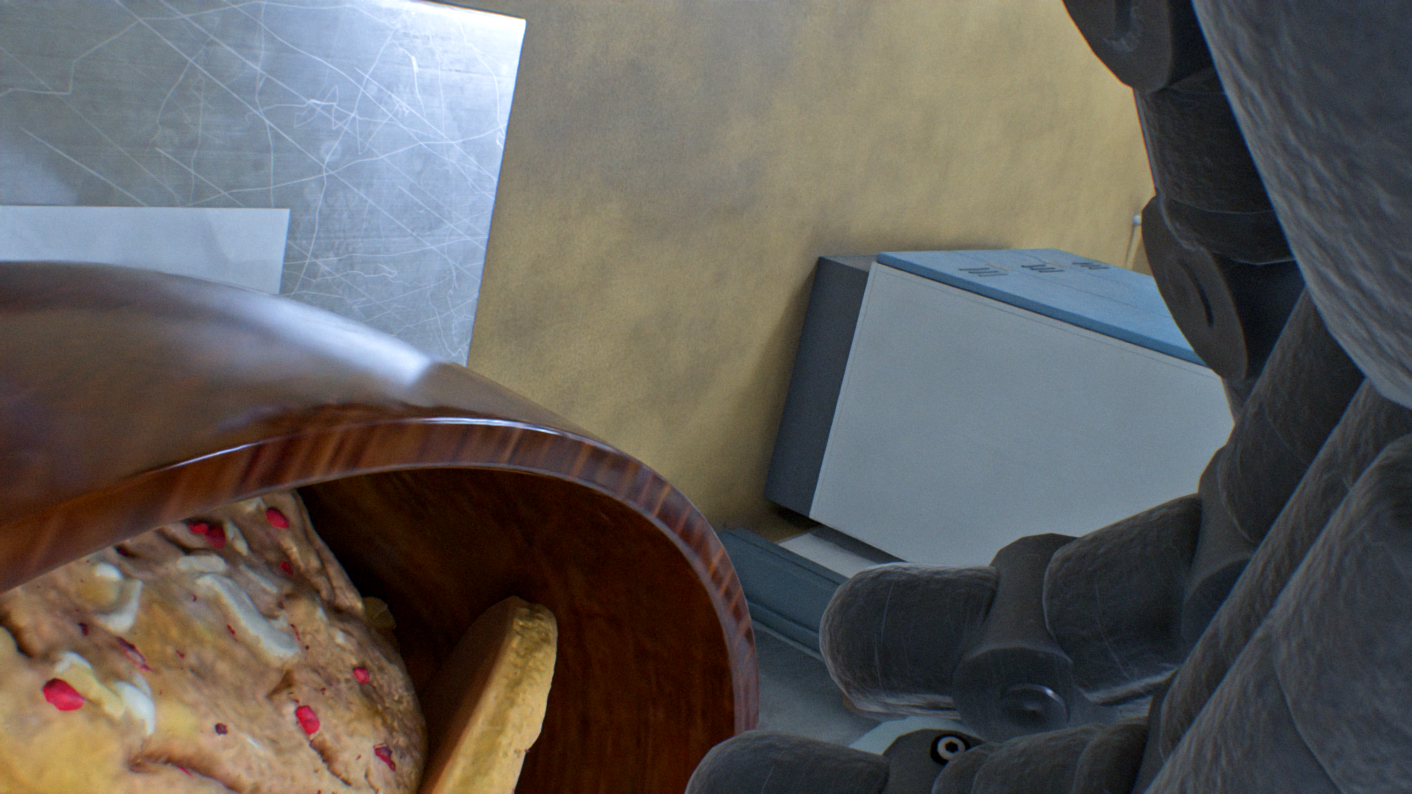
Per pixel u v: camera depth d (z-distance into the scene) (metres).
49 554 0.125
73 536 0.127
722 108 1.992
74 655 0.167
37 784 0.157
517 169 1.669
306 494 0.295
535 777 0.322
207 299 0.184
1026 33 2.830
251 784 0.184
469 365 1.714
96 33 0.266
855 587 0.126
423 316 0.371
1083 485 2.128
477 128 0.365
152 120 0.283
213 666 0.192
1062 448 2.144
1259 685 0.053
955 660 0.118
